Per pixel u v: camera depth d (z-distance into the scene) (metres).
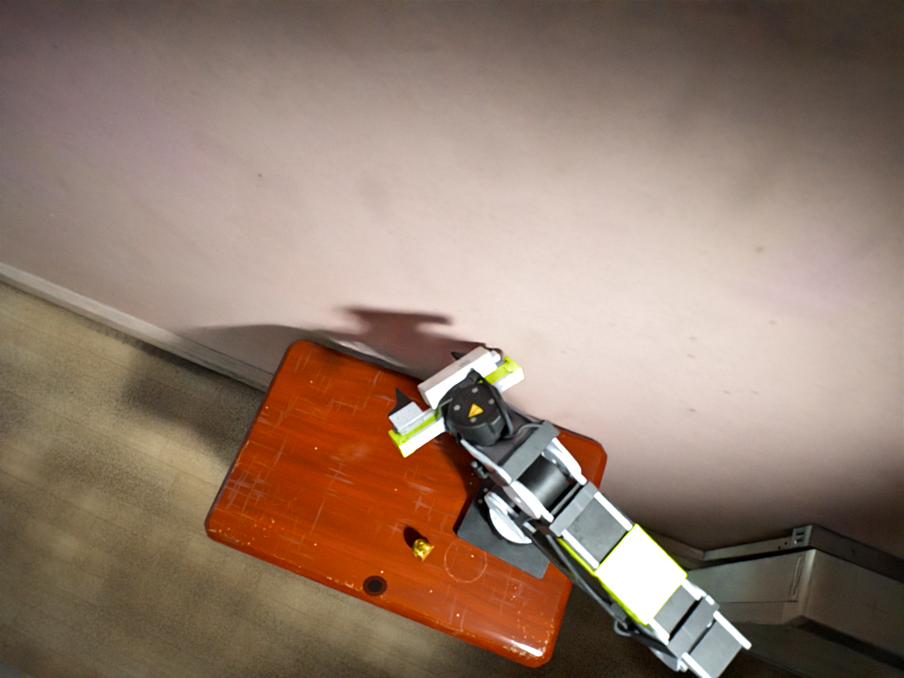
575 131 0.460
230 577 1.676
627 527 0.699
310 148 0.622
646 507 1.363
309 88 0.538
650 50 0.376
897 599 0.973
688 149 0.433
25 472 1.770
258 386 1.806
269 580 1.673
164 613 1.645
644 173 0.470
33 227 1.313
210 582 1.672
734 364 0.669
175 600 1.656
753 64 0.358
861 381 0.601
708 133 0.414
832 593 0.980
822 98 0.359
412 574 0.987
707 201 0.470
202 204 0.852
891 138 0.364
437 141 0.534
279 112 0.588
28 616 1.642
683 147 0.433
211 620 1.640
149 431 1.810
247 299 1.162
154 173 0.823
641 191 0.489
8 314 1.935
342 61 0.492
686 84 0.388
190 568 1.684
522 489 0.691
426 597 0.975
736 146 0.414
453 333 0.908
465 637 0.964
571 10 0.374
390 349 1.089
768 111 0.381
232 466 1.051
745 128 0.399
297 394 1.086
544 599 0.974
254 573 1.679
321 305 1.027
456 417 0.710
